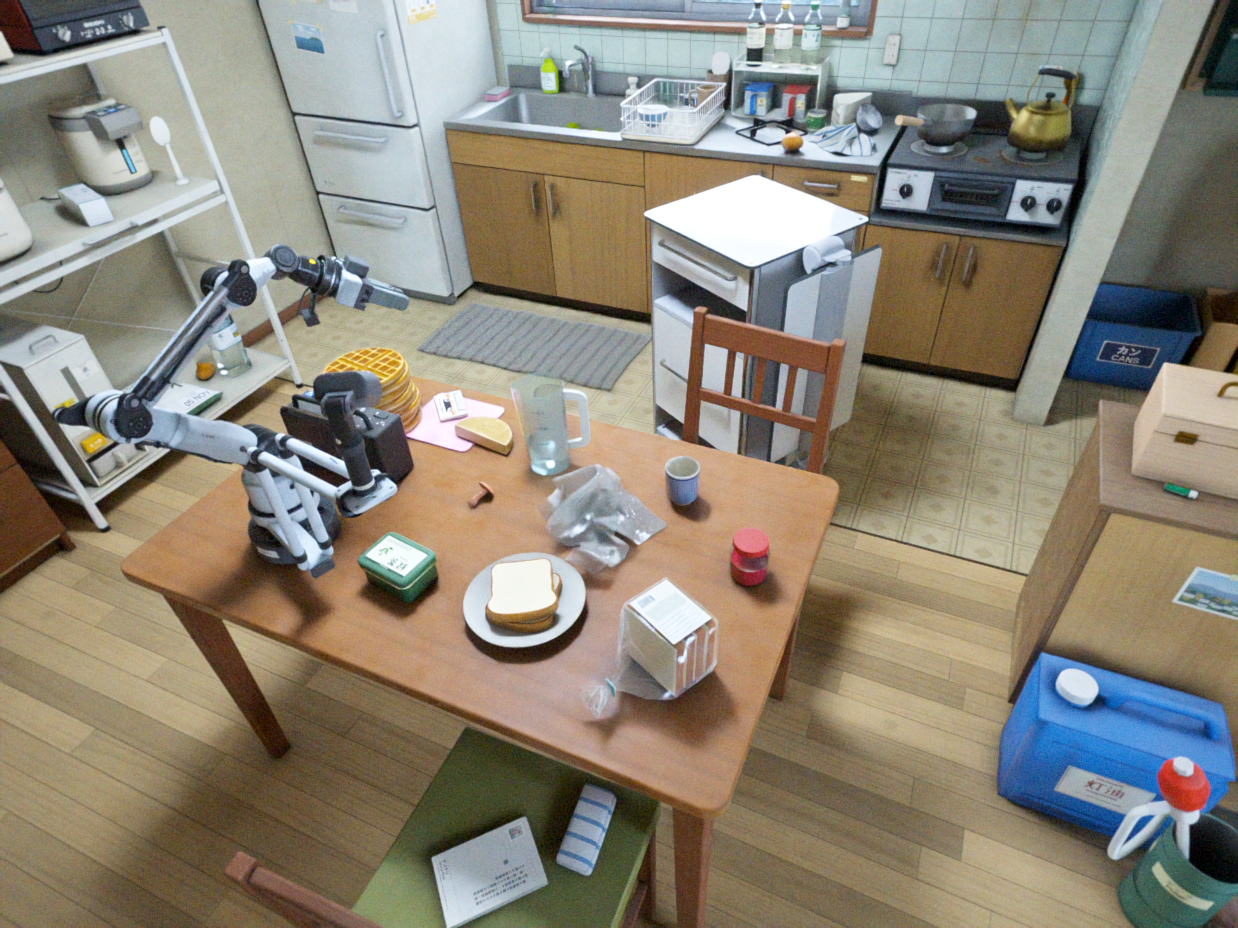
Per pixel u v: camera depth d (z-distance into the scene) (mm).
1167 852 1439
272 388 3195
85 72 2623
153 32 2349
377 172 3339
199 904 1675
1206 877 1376
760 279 1980
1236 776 1712
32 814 1849
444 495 1581
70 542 2505
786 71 2914
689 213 2186
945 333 2862
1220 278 2887
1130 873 1574
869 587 2247
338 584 1408
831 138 2758
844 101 2908
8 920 1675
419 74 3103
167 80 2871
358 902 1250
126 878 1725
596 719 1174
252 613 1365
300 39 3102
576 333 3413
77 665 2169
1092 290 2442
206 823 1807
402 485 1611
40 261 2204
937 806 1757
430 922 1222
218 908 1666
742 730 1149
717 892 1639
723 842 1716
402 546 1388
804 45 2862
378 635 1315
